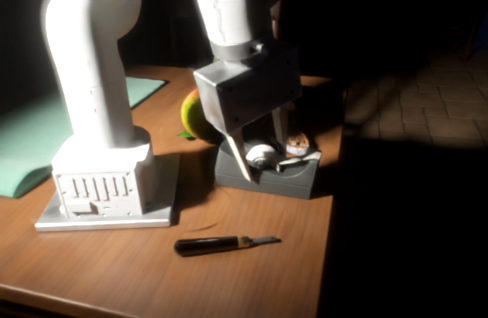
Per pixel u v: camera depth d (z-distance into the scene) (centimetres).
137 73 112.5
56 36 47.8
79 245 53.6
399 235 163.9
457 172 202.1
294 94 55.1
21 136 79.7
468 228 166.5
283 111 57.9
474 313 131.4
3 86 221.5
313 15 521.9
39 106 92.3
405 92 293.0
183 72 112.3
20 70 356.5
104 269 49.8
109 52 50.3
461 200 182.6
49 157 72.0
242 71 49.1
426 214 174.7
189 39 433.6
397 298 137.2
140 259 51.1
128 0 55.2
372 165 209.5
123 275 48.9
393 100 281.1
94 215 56.4
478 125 245.6
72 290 47.1
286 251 51.7
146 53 392.5
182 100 95.2
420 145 226.3
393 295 138.5
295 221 56.8
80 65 49.4
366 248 157.9
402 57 363.3
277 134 61.1
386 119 255.6
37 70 355.4
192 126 70.2
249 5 44.0
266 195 62.2
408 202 182.2
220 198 61.8
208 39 432.0
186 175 67.5
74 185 53.8
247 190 63.4
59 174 52.8
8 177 63.8
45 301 46.9
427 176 199.7
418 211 176.6
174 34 141.2
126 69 115.7
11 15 566.8
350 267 149.6
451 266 149.0
